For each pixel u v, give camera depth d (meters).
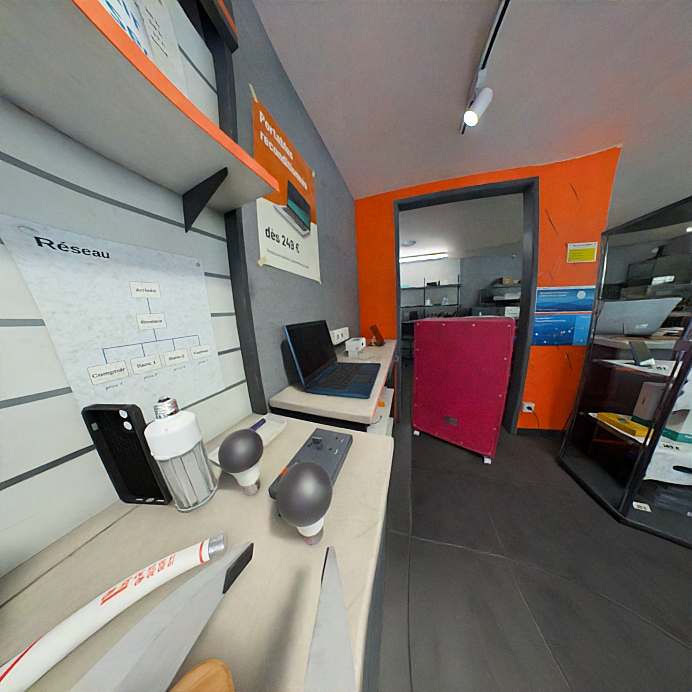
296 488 0.148
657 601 0.532
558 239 1.056
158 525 0.181
